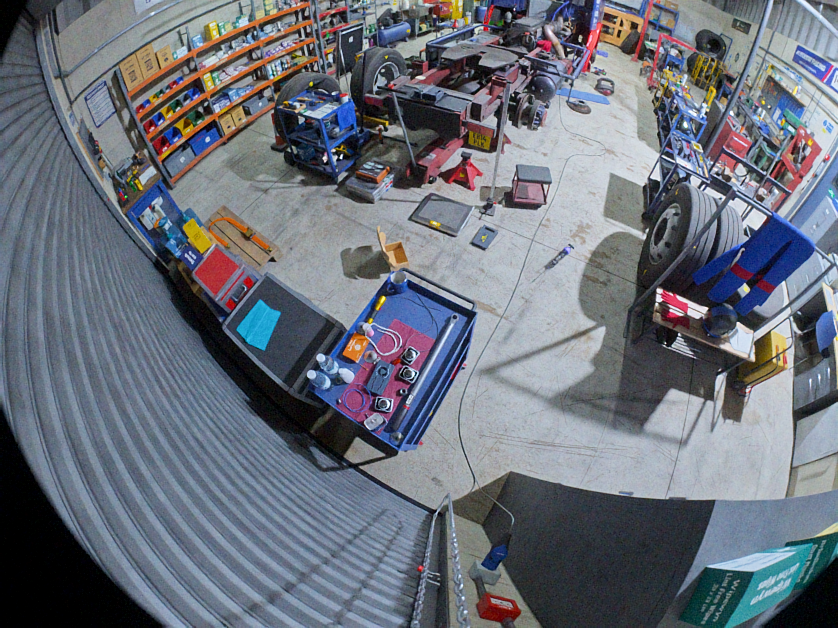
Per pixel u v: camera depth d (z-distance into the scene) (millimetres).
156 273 1886
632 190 3522
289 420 1675
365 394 1180
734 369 1973
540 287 2567
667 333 2105
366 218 2967
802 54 2628
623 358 2144
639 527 350
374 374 1220
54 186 436
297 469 959
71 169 760
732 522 189
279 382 1345
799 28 2579
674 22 7664
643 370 2066
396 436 1067
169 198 2209
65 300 302
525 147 3920
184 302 2126
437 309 1478
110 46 1427
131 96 2158
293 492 722
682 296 2149
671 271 1904
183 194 3089
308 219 2917
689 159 2584
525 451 1700
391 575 468
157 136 2871
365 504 1045
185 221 2161
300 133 3104
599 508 534
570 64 4625
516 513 1024
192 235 1856
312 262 2589
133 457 224
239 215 2900
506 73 3313
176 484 281
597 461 1620
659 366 2079
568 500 714
